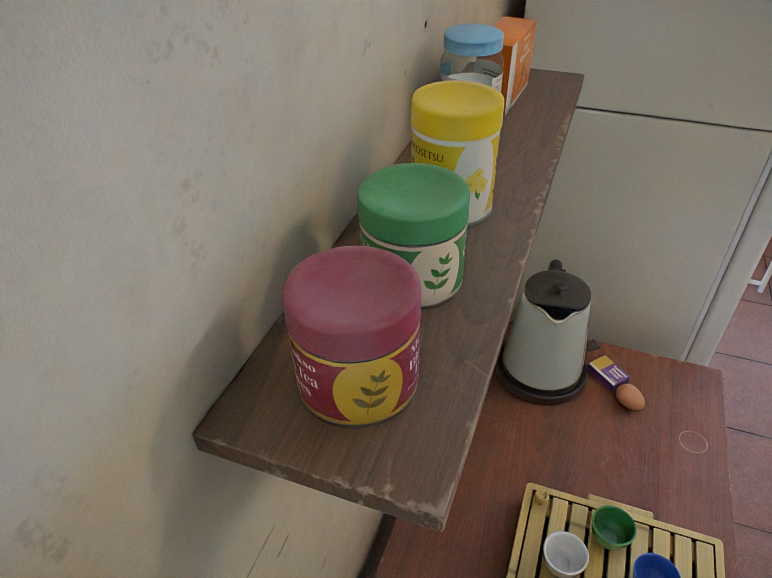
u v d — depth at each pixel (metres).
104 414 0.303
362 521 0.887
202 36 0.311
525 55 0.754
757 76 1.006
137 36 0.269
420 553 0.928
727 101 1.046
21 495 0.263
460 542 0.941
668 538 0.881
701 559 0.857
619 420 1.116
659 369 1.212
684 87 1.056
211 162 0.342
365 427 0.384
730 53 1.000
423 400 0.400
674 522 0.961
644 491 1.004
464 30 0.656
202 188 0.339
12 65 0.216
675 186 1.171
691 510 0.976
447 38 0.642
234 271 0.392
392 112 0.620
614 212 1.250
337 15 0.453
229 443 0.376
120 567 0.343
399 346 0.350
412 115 0.517
